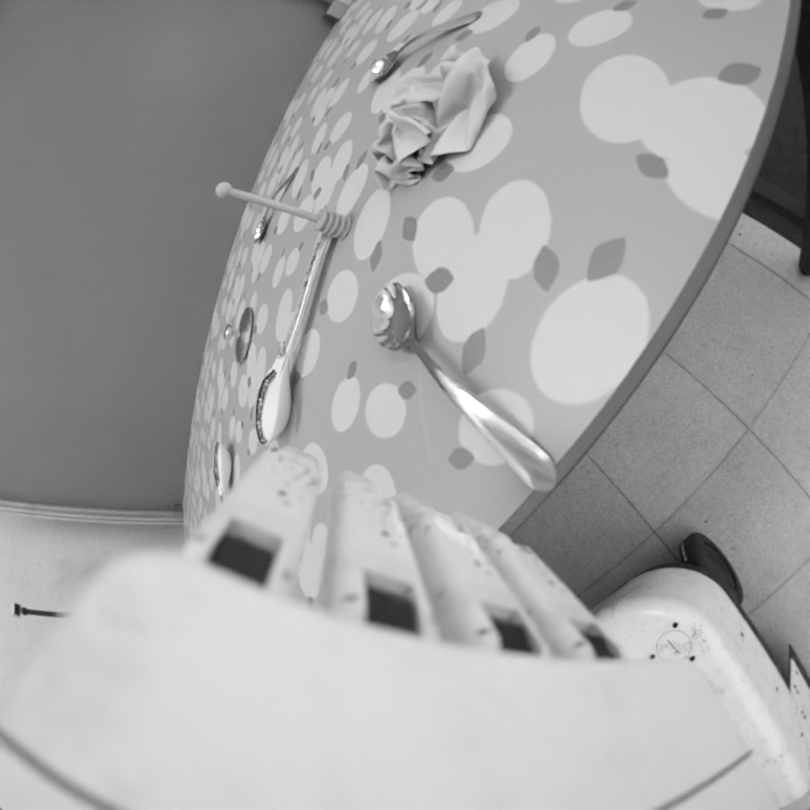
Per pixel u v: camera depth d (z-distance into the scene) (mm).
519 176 150
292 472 74
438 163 198
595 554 774
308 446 298
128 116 451
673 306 100
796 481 431
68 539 972
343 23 456
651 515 682
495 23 162
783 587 402
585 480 826
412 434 196
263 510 53
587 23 110
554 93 132
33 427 712
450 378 160
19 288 513
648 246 104
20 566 750
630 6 87
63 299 602
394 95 202
